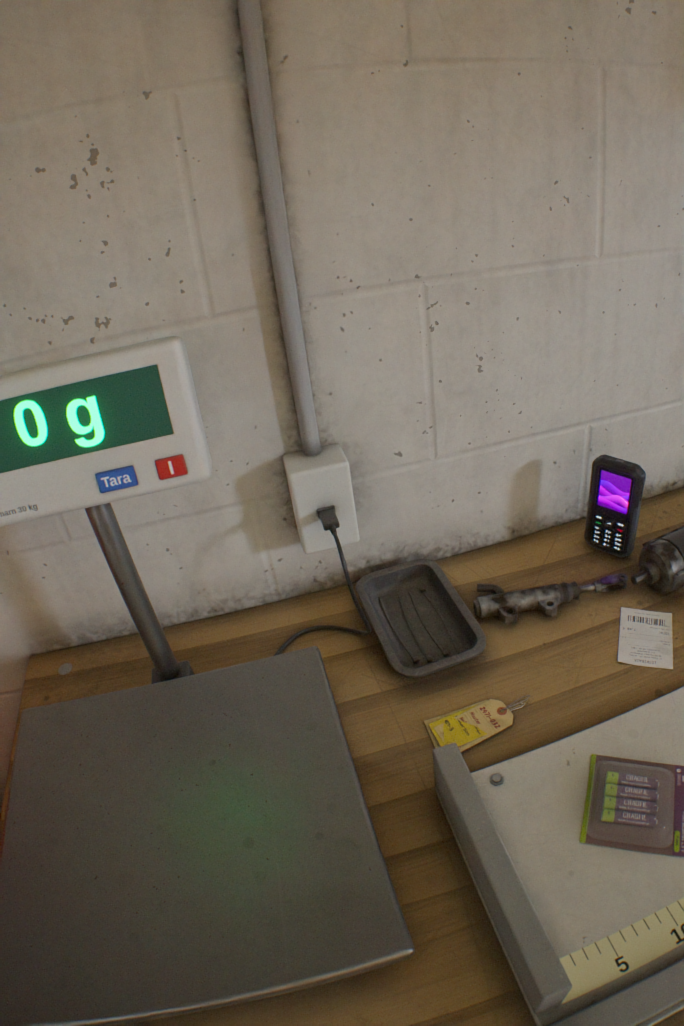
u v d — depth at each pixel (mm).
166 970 306
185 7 404
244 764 452
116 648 639
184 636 653
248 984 301
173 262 497
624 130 560
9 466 399
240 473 611
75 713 495
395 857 427
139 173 455
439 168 529
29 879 354
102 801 418
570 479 753
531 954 300
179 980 301
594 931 349
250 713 496
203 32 418
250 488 622
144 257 488
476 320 612
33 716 490
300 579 696
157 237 483
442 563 735
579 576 693
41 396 394
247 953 320
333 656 619
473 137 524
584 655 591
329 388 598
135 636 655
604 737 493
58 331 491
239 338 547
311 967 312
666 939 334
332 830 399
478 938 364
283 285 519
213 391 563
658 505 794
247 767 449
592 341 667
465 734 521
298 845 389
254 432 595
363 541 698
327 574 705
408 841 438
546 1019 300
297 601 695
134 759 455
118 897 349
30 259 456
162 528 612
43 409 397
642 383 718
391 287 569
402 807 466
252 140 471
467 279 588
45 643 631
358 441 635
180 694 516
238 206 493
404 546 720
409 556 729
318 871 372
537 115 530
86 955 310
